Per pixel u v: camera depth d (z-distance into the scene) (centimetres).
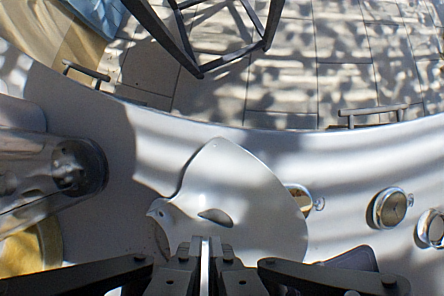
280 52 108.8
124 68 102.7
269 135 16.3
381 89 89.2
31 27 55.7
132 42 113.8
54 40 69.4
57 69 69.5
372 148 14.0
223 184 12.6
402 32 110.5
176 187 12.8
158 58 107.5
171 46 57.7
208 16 125.2
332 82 95.7
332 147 14.9
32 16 56.4
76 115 16.2
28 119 11.9
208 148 12.4
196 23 122.2
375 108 22.2
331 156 14.3
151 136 16.0
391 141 13.9
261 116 87.3
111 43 113.1
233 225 10.0
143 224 9.6
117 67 102.9
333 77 97.4
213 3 131.5
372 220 8.8
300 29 117.5
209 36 116.4
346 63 101.9
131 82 97.6
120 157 14.1
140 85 96.8
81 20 86.9
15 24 47.1
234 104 91.7
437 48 98.8
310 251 7.9
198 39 115.3
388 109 21.6
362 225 8.7
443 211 6.9
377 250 6.6
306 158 14.5
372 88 90.5
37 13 59.2
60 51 72.9
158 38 51.1
